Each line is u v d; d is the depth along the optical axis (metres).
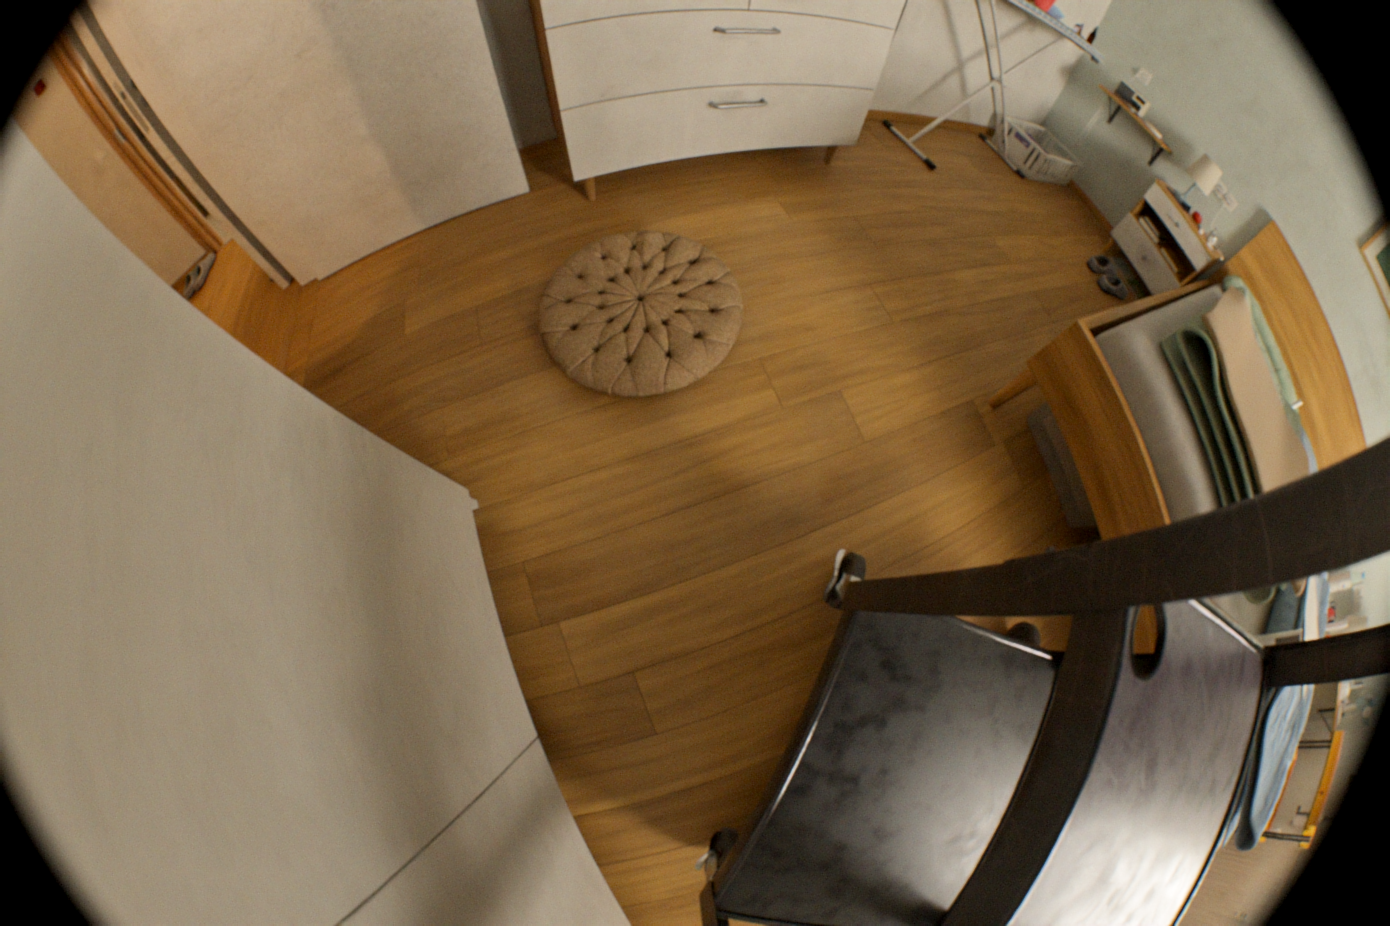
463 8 0.528
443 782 0.337
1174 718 0.128
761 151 1.258
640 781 0.685
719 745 0.712
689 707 0.738
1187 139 0.555
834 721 0.559
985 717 0.545
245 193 0.630
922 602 0.425
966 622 0.597
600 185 1.175
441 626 0.499
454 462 0.884
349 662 0.294
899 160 1.304
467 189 1.057
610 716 0.728
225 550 0.192
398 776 0.277
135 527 0.110
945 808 0.491
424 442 0.897
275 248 0.884
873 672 0.582
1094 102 0.974
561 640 0.774
